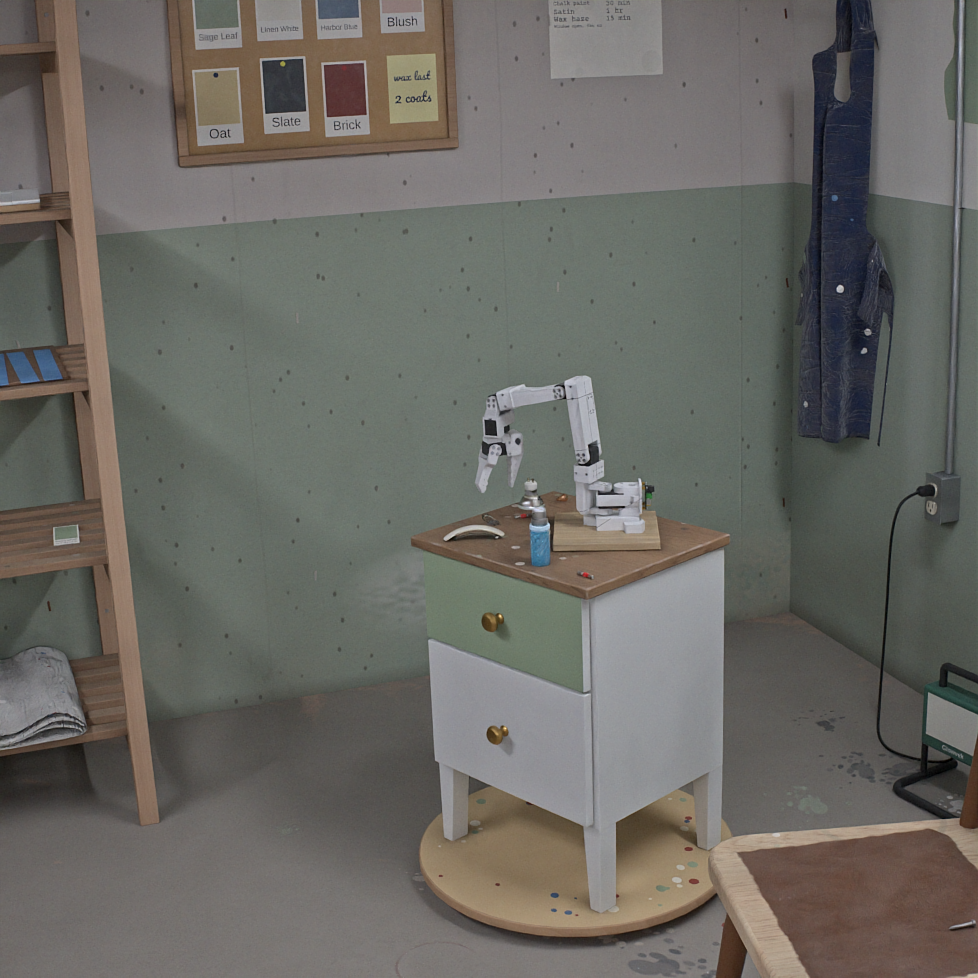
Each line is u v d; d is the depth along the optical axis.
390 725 3.480
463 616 2.670
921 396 3.370
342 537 3.587
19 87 3.104
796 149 3.723
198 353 3.368
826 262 3.470
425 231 3.474
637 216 3.639
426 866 2.787
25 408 3.269
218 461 3.442
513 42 3.433
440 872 2.764
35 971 2.565
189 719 3.547
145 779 3.036
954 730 2.983
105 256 3.249
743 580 3.988
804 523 3.929
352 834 3.001
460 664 2.706
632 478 3.805
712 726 2.737
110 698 3.180
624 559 2.548
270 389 3.443
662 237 3.674
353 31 3.298
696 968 2.515
